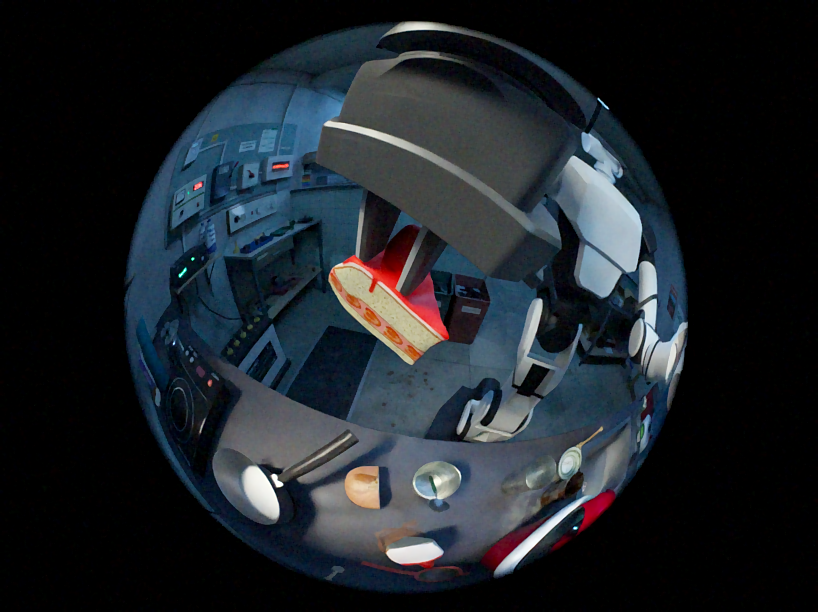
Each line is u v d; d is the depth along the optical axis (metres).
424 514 0.192
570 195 0.208
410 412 1.207
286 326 1.702
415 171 0.053
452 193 0.052
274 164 1.136
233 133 0.428
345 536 0.124
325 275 2.147
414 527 0.164
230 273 1.129
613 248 0.185
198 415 0.162
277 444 0.259
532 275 0.064
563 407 1.158
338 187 1.572
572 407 1.134
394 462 0.284
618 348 1.409
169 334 0.215
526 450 0.286
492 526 0.139
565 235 0.274
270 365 1.129
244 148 0.697
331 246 1.943
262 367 1.039
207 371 0.265
